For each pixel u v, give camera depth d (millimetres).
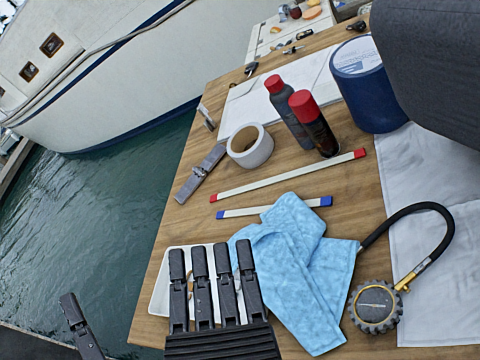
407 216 431
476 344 288
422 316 342
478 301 310
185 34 3031
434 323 328
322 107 690
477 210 369
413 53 279
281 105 556
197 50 3173
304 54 869
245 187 677
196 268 258
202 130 943
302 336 402
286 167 647
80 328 205
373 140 553
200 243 663
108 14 2917
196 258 263
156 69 3444
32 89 4965
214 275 585
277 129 738
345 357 369
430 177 443
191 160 879
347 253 436
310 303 422
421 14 239
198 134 943
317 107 519
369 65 455
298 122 583
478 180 390
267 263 465
